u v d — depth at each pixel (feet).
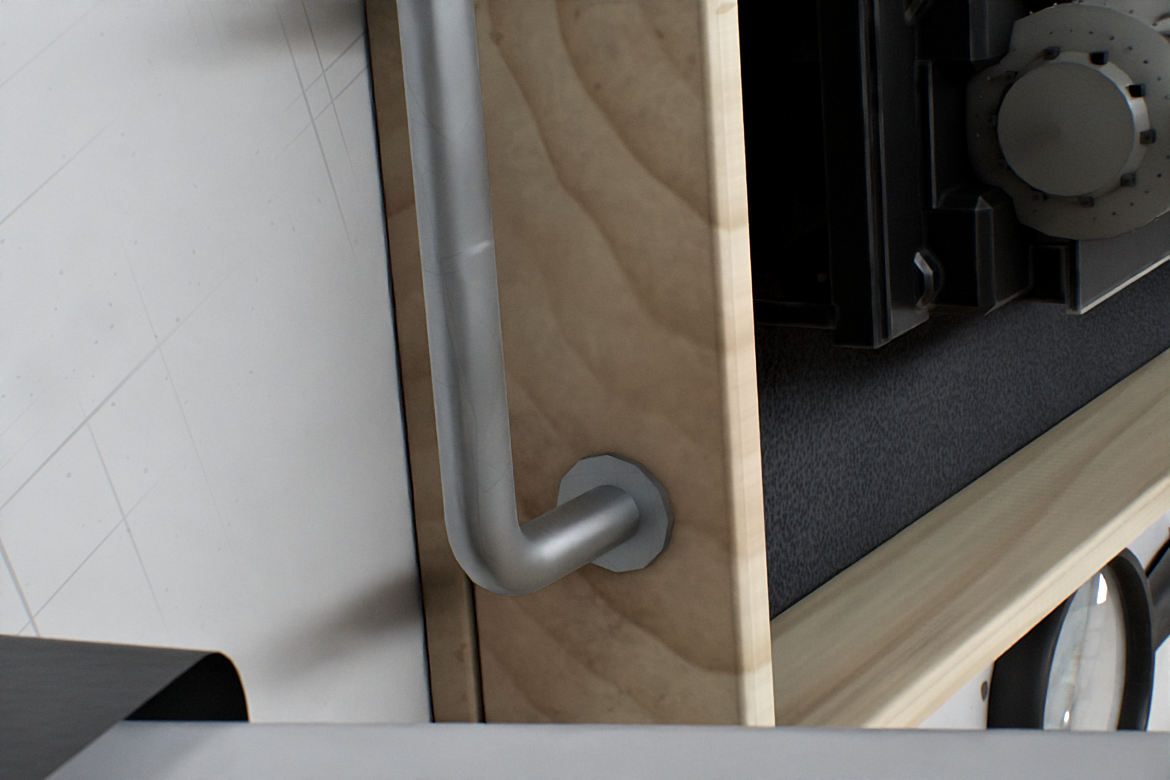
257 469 0.988
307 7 0.991
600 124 0.972
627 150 0.969
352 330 1.037
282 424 1.000
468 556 0.922
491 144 1.004
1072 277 1.174
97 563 0.909
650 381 0.994
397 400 1.071
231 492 0.975
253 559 0.991
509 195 1.007
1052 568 1.353
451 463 0.911
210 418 0.959
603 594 1.039
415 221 1.037
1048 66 1.109
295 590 1.018
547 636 1.063
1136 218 1.123
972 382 1.501
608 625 1.042
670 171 0.960
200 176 0.941
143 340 0.920
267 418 0.991
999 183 1.151
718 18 0.937
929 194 1.132
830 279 1.120
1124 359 1.763
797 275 1.180
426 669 1.111
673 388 0.989
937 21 1.107
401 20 0.868
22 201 0.858
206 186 0.945
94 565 0.907
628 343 0.995
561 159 0.987
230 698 0.177
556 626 1.058
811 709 1.156
